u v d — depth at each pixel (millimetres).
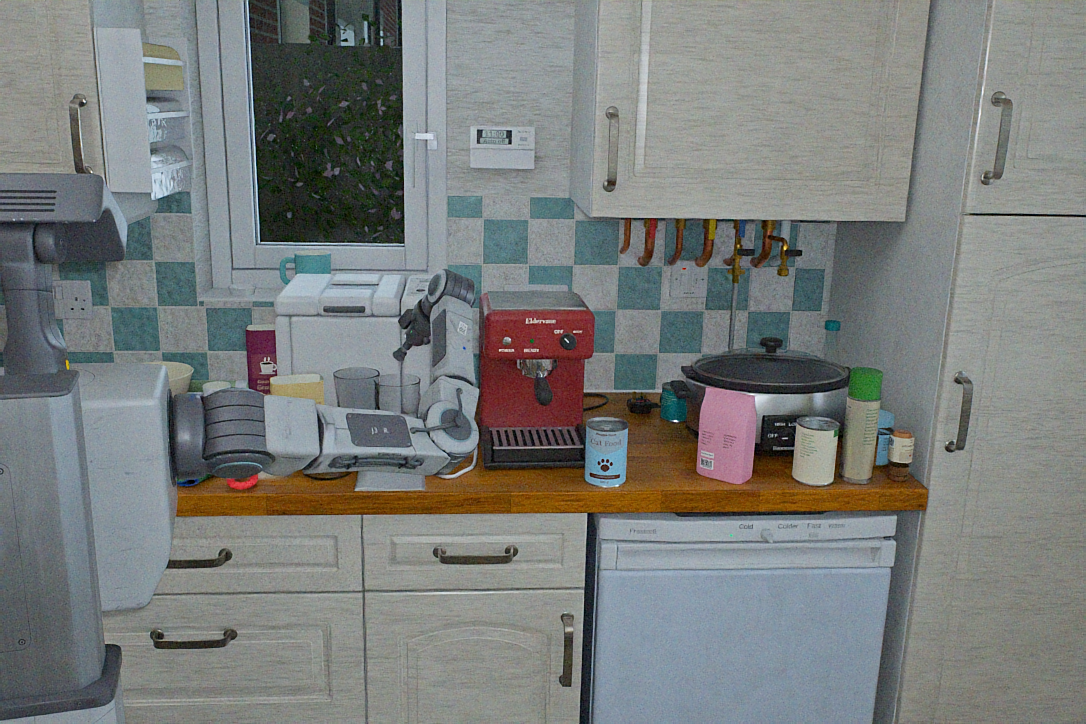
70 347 2238
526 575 1814
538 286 2271
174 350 2257
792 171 1863
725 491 1779
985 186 1690
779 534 1826
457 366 1605
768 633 1884
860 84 1829
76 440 1075
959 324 1751
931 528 1850
